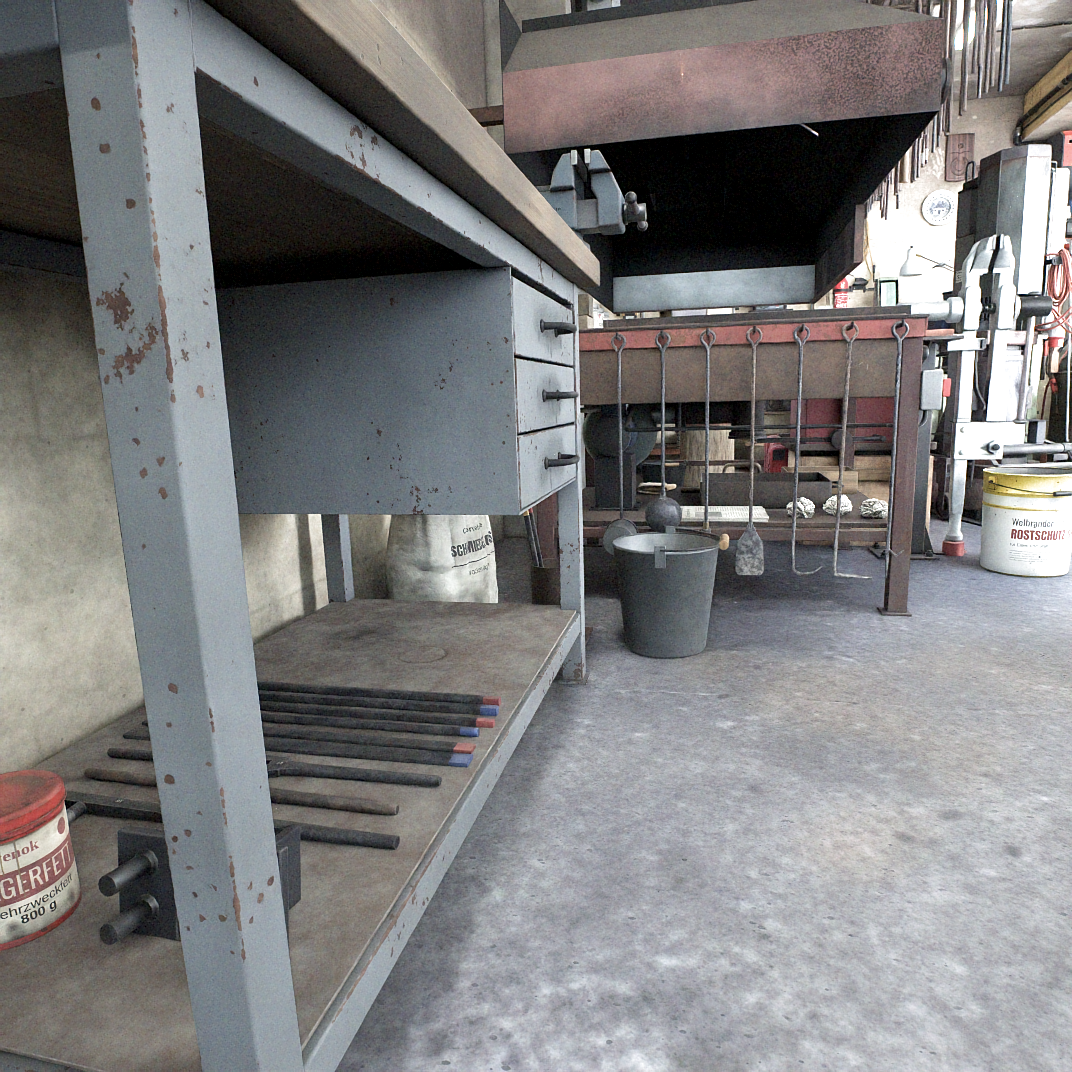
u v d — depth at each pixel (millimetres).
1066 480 2252
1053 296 3184
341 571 1670
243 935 432
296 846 662
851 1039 690
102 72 346
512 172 844
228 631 417
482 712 1055
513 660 1274
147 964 594
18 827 605
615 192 1326
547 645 1346
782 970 779
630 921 862
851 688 1515
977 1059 662
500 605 1617
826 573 2470
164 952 607
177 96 369
